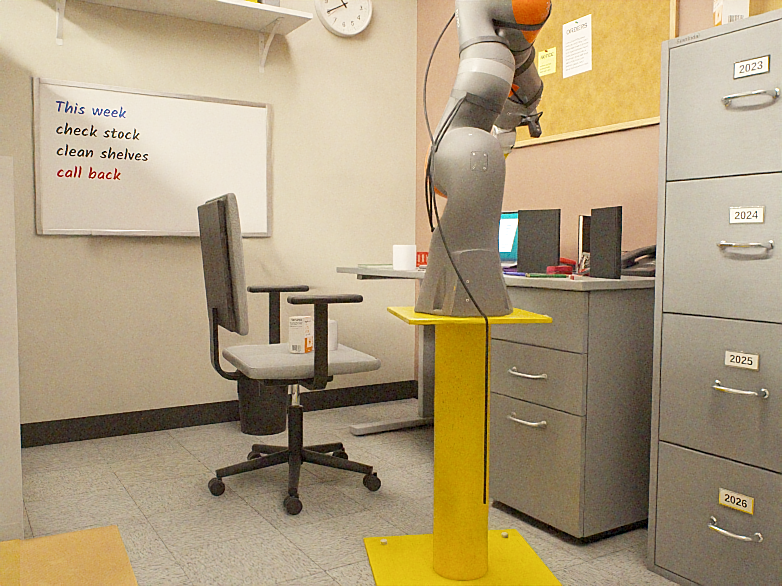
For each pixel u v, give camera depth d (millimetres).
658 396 1758
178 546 1929
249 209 3285
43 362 2873
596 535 1984
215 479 2336
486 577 1731
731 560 1601
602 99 2661
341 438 3025
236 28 3217
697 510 1672
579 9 2744
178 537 1988
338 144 3520
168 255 3113
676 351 1710
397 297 3751
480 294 1605
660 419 1754
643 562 1843
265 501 2274
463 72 1687
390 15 3635
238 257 2110
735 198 1570
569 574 1775
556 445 1980
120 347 3028
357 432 3041
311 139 3442
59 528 2044
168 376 3142
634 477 2025
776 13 1479
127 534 2006
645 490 2054
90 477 2496
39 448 2847
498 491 2199
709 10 2290
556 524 1988
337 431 3139
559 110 2850
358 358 2290
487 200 1631
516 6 1674
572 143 2814
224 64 3197
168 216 3093
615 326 1948
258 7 2956
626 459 2002
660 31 2435
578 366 1902
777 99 1483
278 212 3373
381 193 3665
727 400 1600
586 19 2714
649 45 2475
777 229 1491
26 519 2109
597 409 1928
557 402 1972
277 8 3000
